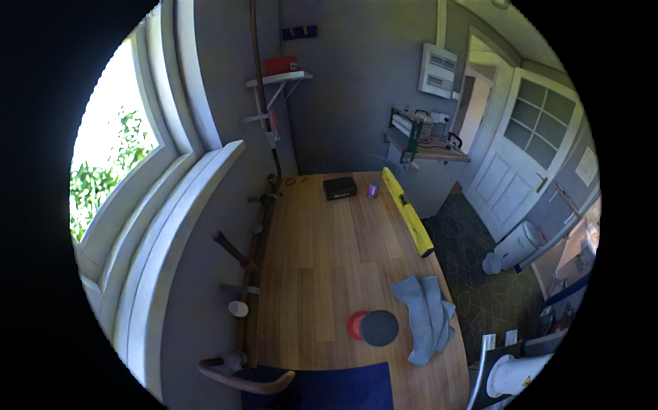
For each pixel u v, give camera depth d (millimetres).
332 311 293
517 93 554
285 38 556
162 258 95
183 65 125
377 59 715
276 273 356
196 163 250
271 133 405
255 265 265
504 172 1055
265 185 580
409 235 433
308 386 159
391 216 488
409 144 824
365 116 1036
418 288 290
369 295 317
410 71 761
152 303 58
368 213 499
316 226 466
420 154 860
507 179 1020
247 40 270
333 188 520
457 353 169
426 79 749
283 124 854
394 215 491
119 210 80
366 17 482
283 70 382
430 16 391
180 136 207
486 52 684
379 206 521
